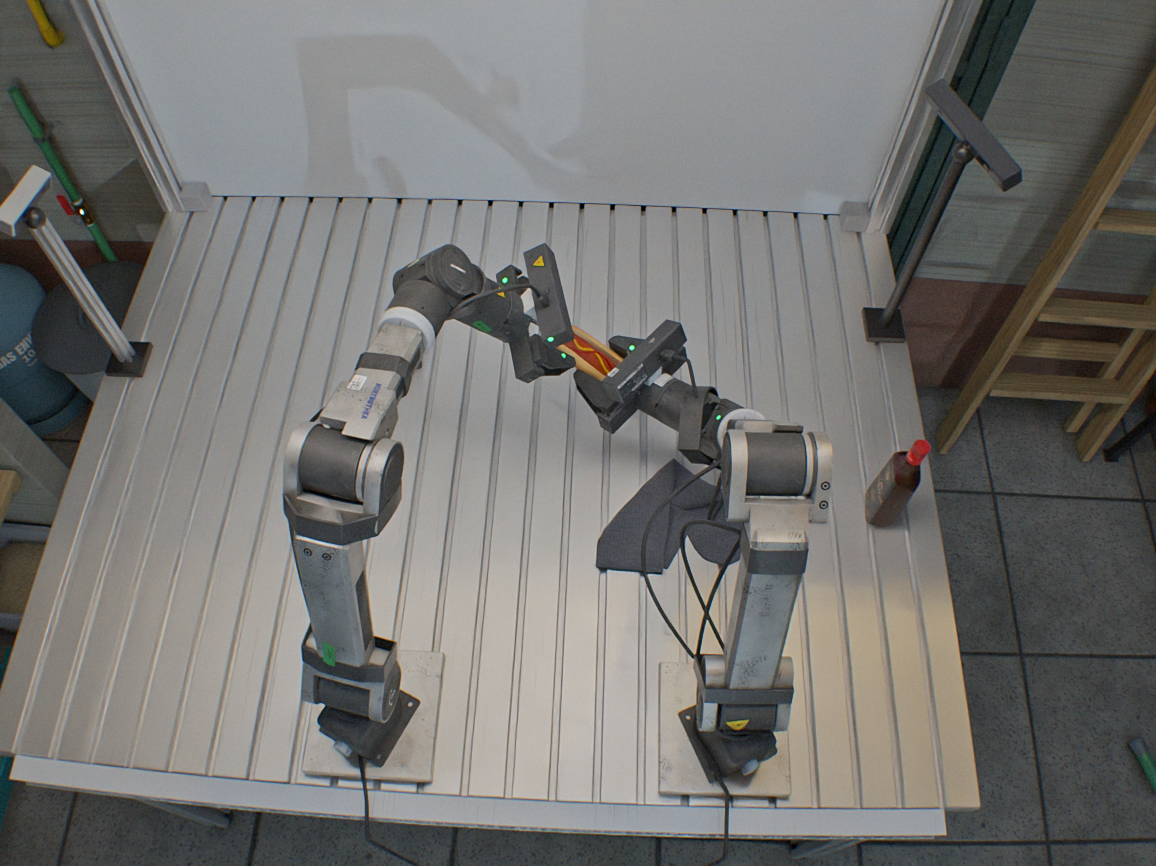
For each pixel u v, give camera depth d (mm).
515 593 1151
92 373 1851
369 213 1493
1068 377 2013
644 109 1329
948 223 1790
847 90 1276
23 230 1968
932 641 1117
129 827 1730
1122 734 1828
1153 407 2225
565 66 1268
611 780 1032
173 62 1275
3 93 1621
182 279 1419
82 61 1556
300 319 1377
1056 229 1776
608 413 1117
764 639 856
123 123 1326
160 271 1429
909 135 1291
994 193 1708
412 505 1222
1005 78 1478
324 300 1396
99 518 1200
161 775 1029
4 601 1873
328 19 1210
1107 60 1421
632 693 1085
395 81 1301
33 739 1042
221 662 1099
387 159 1435
